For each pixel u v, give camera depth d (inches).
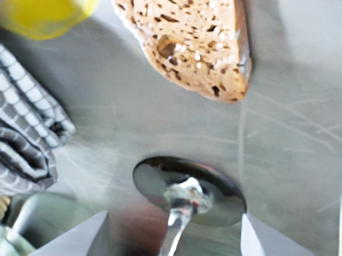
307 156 23.92
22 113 24.44
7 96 24.10
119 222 30.06
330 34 20.15
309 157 23.93
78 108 25.61
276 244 9.88
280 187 25.45
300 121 22.87
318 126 22.80
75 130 25.82
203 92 21.99
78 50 23.53
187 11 20.27
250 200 26.46
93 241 9.87
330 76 21.22
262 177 25.35
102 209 29.74
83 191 29.22
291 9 19.94
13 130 24.32
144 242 30.59
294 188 25.26
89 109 25.47
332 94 21.69
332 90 21.58
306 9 19.80
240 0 19.93
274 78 21.91
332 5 19.46
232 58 20.80
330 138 23.02
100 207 29.68
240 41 20.51
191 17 20.32
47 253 9.49
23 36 23.82
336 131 22.73
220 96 21.90
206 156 25.43
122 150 26.58
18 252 33.38
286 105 22.56
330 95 21.74
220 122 23.98
